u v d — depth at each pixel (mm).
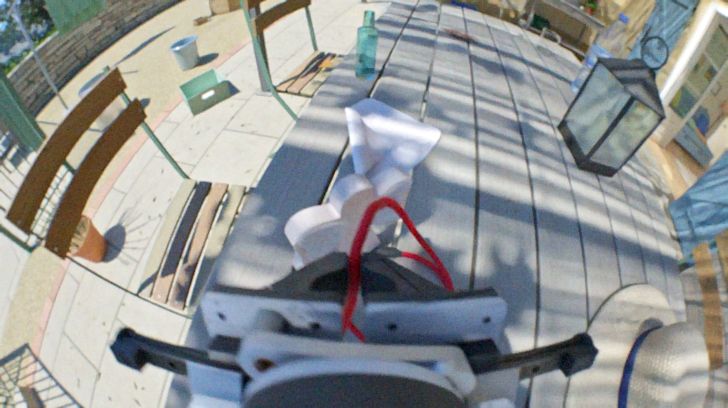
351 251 137
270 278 277
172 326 858
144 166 1266
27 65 1243
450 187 357
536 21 2653
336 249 243
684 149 2431
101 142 376
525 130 448
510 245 317
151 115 1523
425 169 370
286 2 789
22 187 188
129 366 58
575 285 290
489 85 522
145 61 2080
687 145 2283
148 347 63
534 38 845
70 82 2145
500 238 321
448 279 263
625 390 175
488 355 66
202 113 1514
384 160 371
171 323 863
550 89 574
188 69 1851
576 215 361
